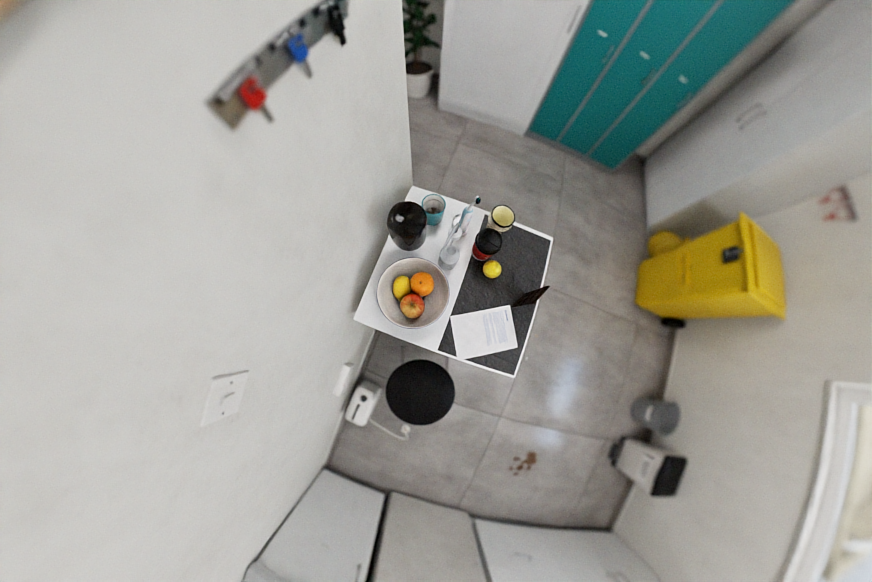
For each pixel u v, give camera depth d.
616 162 1.590
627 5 0.621
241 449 0.357
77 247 0.086
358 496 1.058
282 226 0.335
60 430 0.072
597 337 1.455
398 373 1.003
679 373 1.212
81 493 0.076
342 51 0.273
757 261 0.626
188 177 0.163
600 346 1.440
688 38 0.581
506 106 1.595
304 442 0.747
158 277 0.161
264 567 0.454
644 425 1.182
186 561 0.192
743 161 0.732
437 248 0.824
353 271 0.724
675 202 1.287
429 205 0.831
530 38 1.027
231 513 0.335
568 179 1.733
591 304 1.508
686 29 0.553
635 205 1.694
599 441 1.281
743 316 0.801
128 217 0.120
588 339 1.453
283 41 0.177
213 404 0.262
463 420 1.354
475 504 1.209
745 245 0.670
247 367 0.342
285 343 0.453
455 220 0.822
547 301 1.517
